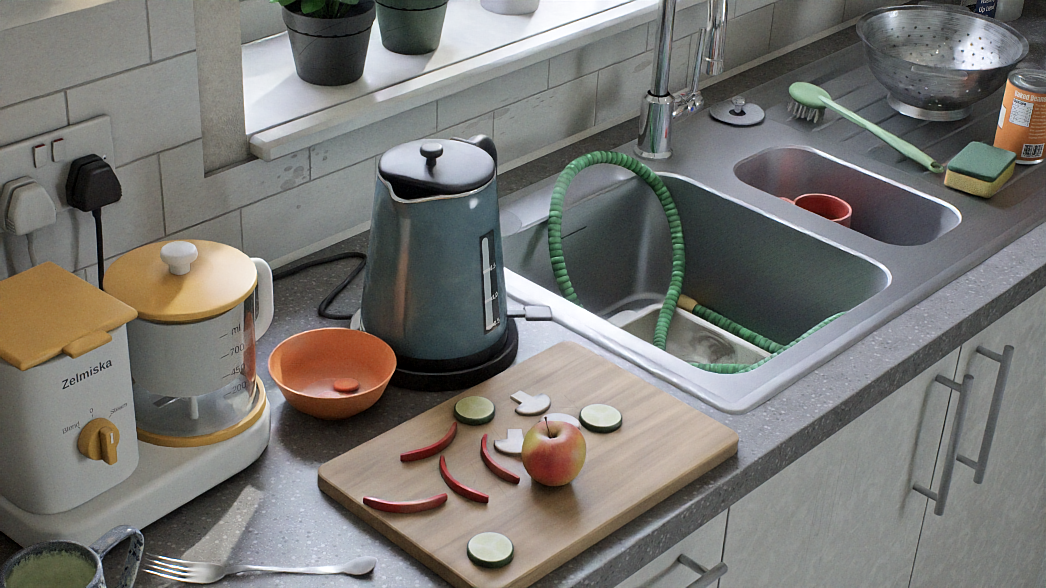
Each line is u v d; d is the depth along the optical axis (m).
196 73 1.671
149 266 1.462
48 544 1.281
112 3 1.562
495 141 2.069
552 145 2.158
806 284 2.011
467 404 1.594
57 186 1.587
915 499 1.993
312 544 1.441
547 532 1.442
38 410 1.322
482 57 1.984
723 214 2.072
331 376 1.659
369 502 1.458
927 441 1.947
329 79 1.882
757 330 2.088
